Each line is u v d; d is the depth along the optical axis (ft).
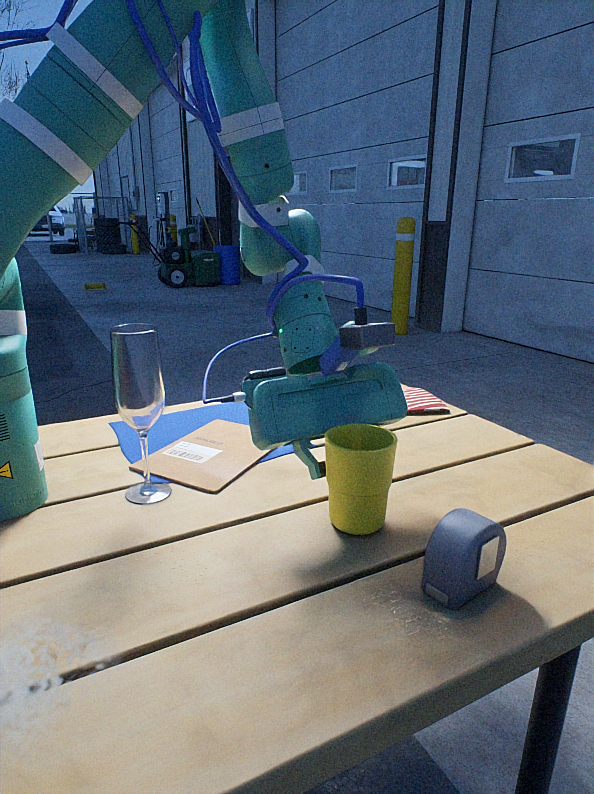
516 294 15.364
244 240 2.179
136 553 1.866
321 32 21.920
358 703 1.297
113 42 1.614
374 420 2.110
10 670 1.385
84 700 1.303
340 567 1.795
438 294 16.939
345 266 22.923
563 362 13.782
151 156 47.355
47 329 17.501
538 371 12.987
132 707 1.285
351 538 1.955
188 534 1.991
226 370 12.995
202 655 1.436
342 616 1.577
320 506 2.168
